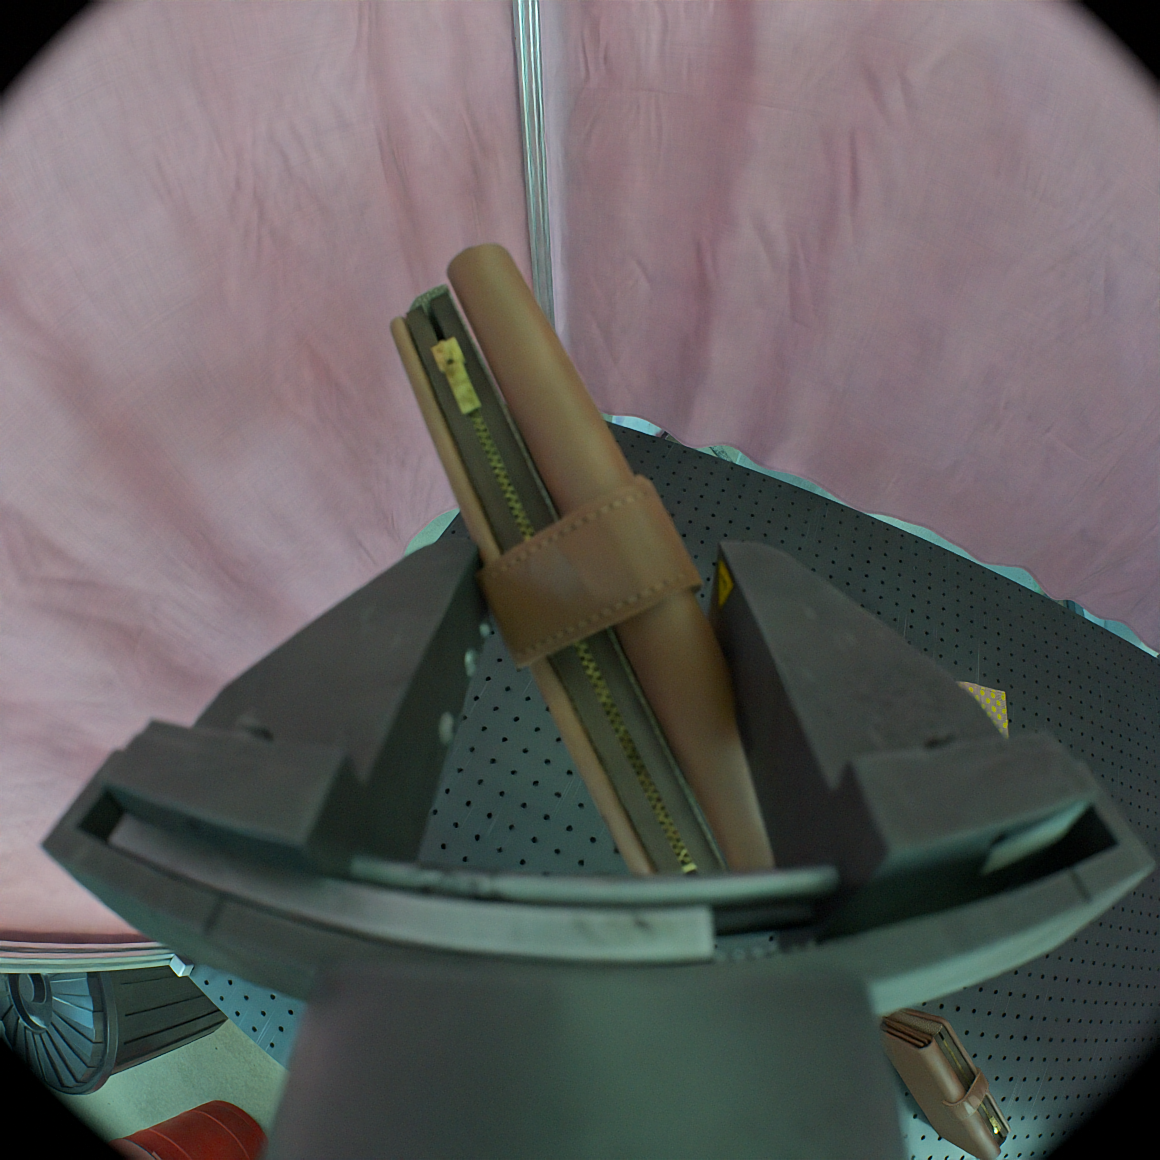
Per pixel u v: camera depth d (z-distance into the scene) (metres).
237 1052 0.738
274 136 0.221
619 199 0.471
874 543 0.616
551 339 0.109
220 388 0.285
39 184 0.107
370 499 0.503
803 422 0.605
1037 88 0.176
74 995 0.391
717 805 0.092
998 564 0.590
